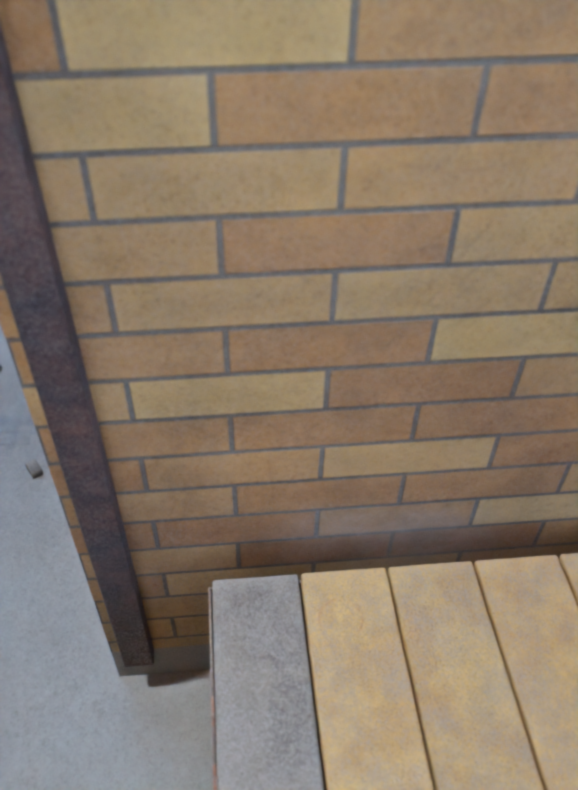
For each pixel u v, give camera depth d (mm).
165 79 601
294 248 727
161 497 989
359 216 708
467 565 1008
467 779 817
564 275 780
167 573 1123
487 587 985
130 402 858
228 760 830
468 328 822
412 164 674
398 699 879
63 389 793
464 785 813
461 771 823
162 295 753
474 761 830
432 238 733
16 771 1240
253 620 950
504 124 654
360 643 929
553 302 806
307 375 852
